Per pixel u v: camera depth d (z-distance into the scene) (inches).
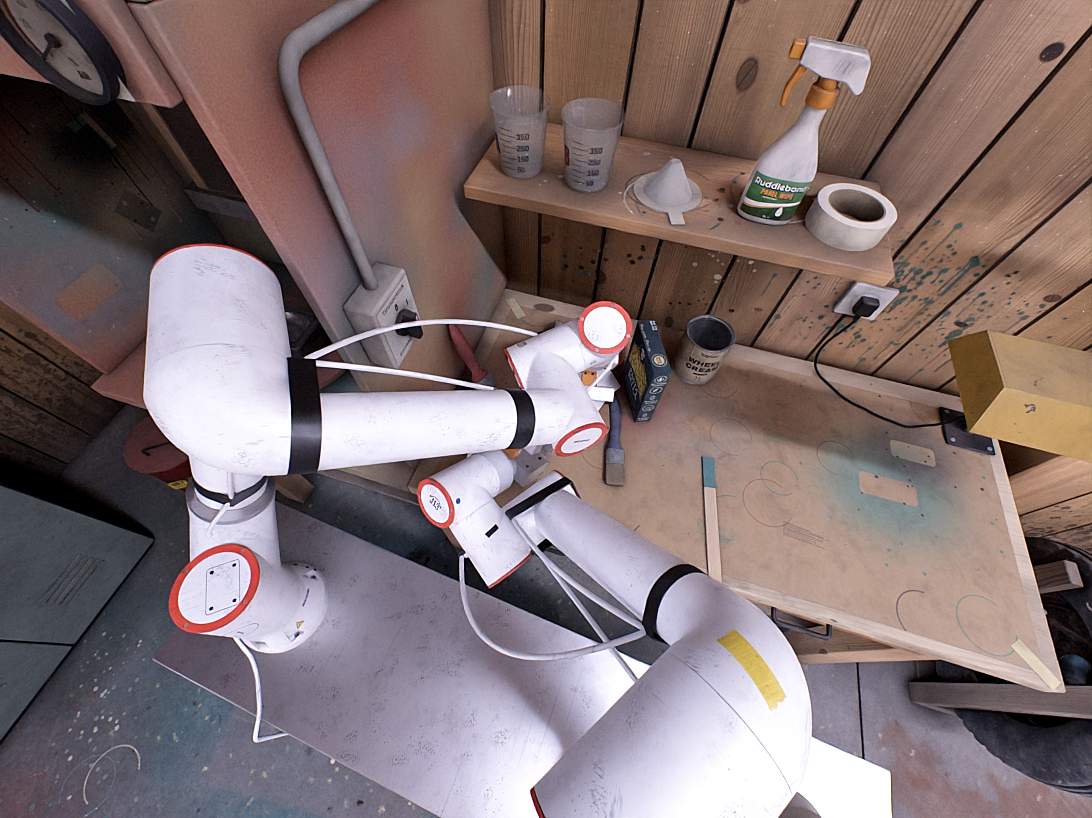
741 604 14.98
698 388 41.47
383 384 27.82
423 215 27.13
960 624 31.32
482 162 29.94
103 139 35.75
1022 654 30.40
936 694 53.80
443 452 19.45
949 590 32.51
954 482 37.05
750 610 14.71
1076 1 21.22
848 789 26.98
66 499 68.53
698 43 26.69
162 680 56.52
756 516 35.11
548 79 30.66
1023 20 22.19
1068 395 19.63
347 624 31.05
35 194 32.74
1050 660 30.28
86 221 36.09
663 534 34.18
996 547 34.26
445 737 27.85
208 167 37.85
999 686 46.83
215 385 14.44
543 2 27.54
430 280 30.31
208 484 23.64
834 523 34.96
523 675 29.69
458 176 30.28
